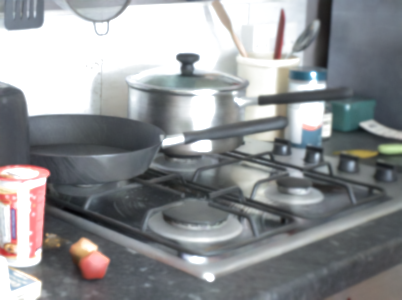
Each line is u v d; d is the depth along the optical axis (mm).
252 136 1626
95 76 1496
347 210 1198
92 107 1504
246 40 1732
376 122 1804
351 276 1028
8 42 1361
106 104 1525
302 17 1871
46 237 1084
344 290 1066
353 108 1698
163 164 1414
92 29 1473
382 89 1783
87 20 1351
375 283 1116
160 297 907
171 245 1018
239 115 1364
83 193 1252
